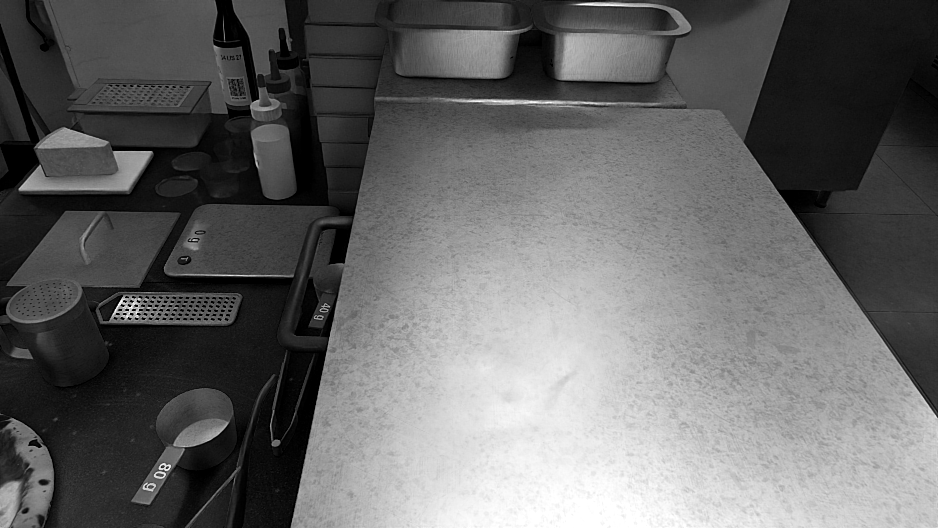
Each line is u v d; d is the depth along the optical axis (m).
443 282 0.490
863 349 0.450
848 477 0.370
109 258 0.926
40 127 2.620
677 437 0.388
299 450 0.696
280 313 0.856
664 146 0.664
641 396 0.411
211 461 0.669
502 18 0.793
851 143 2.565
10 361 0.778
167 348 0.802
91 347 0.745
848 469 0.375
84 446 0.691
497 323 0.458
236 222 0.978
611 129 0.689
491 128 0.682
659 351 0.442
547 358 0.433
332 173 0.992
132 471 0.670
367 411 0.395
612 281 0.497
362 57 0.876
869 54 2.341
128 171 1.088
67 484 0.656
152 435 0.704
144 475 0.667
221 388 0.757
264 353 0.801
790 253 0.532
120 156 1.124
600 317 0.466
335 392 0.405
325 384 0.410
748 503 0.356
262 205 1.014
